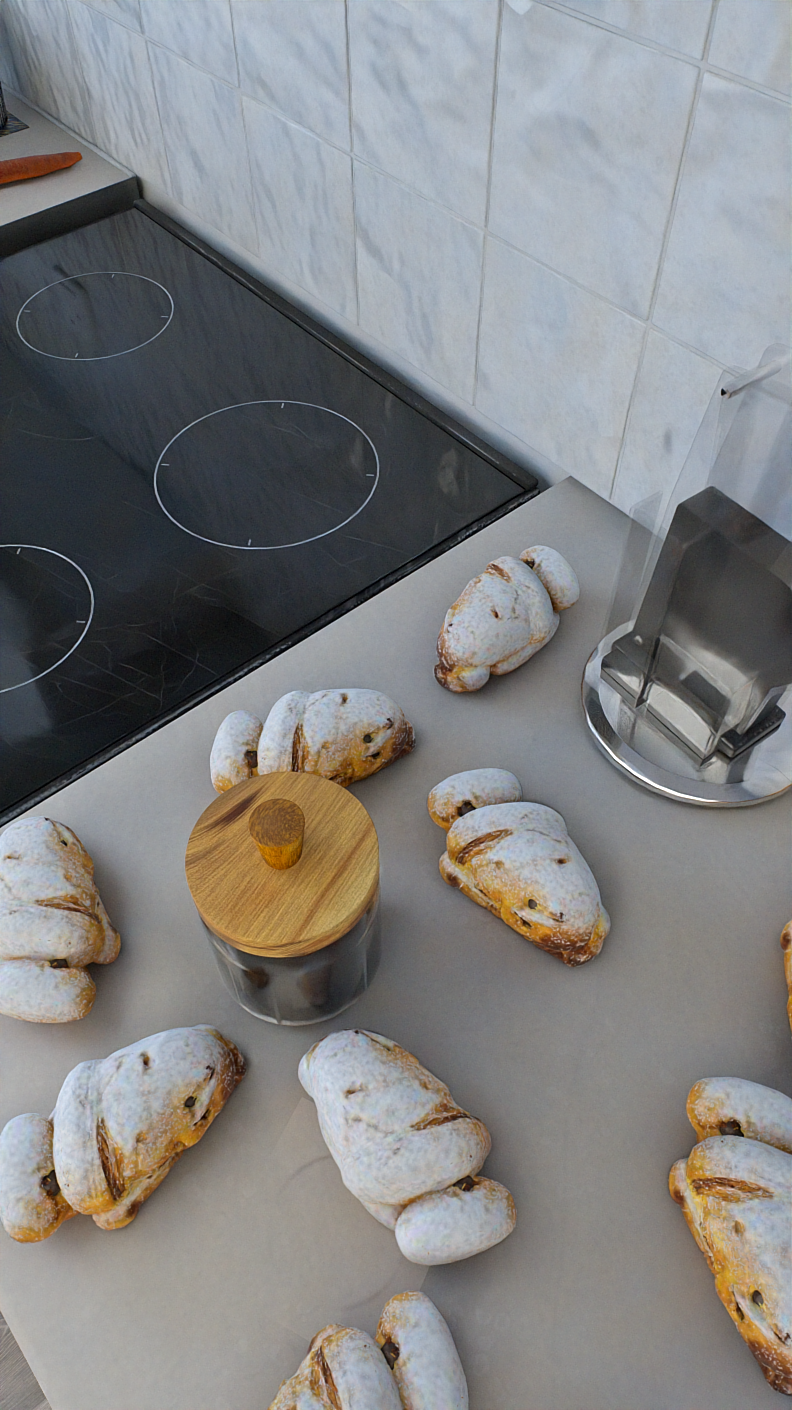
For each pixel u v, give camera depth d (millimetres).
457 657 647
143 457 836
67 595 743
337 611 736
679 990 545
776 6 489
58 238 1044
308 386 891
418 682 673
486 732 648
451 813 577
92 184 1081
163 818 612
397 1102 466
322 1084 478
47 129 1159
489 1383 440
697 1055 524
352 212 831
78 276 1001
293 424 860
